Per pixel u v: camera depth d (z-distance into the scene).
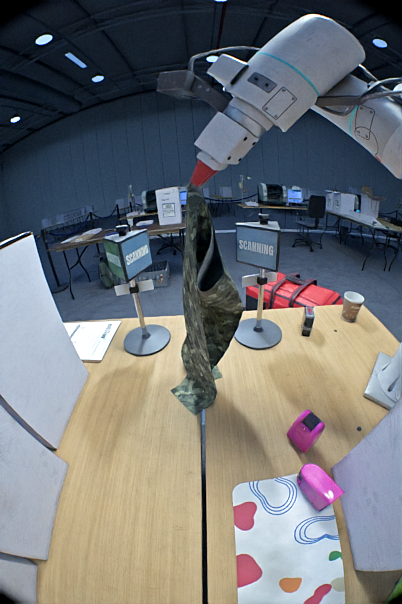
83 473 0.314
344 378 0.478
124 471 0.330
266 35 3.271
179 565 0.167
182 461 0.353
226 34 3.544
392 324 1.668
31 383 0.329
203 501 0.742
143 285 0.602
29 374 0.328
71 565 0.123
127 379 0.547
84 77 5.370
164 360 0.605
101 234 2.400
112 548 0.183
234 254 3.623
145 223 2.557
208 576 0.146
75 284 3.105
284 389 0.483
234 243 4.239
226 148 0.212
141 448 0.378
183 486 0.307
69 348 0.485
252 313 0.777
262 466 0.329
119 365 0.594
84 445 0.372
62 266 4.140
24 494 0.175
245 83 0.143
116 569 0.143
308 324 0.615
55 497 0.242
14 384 0.282
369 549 0.092
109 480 0.309
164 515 0.255
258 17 2.077
